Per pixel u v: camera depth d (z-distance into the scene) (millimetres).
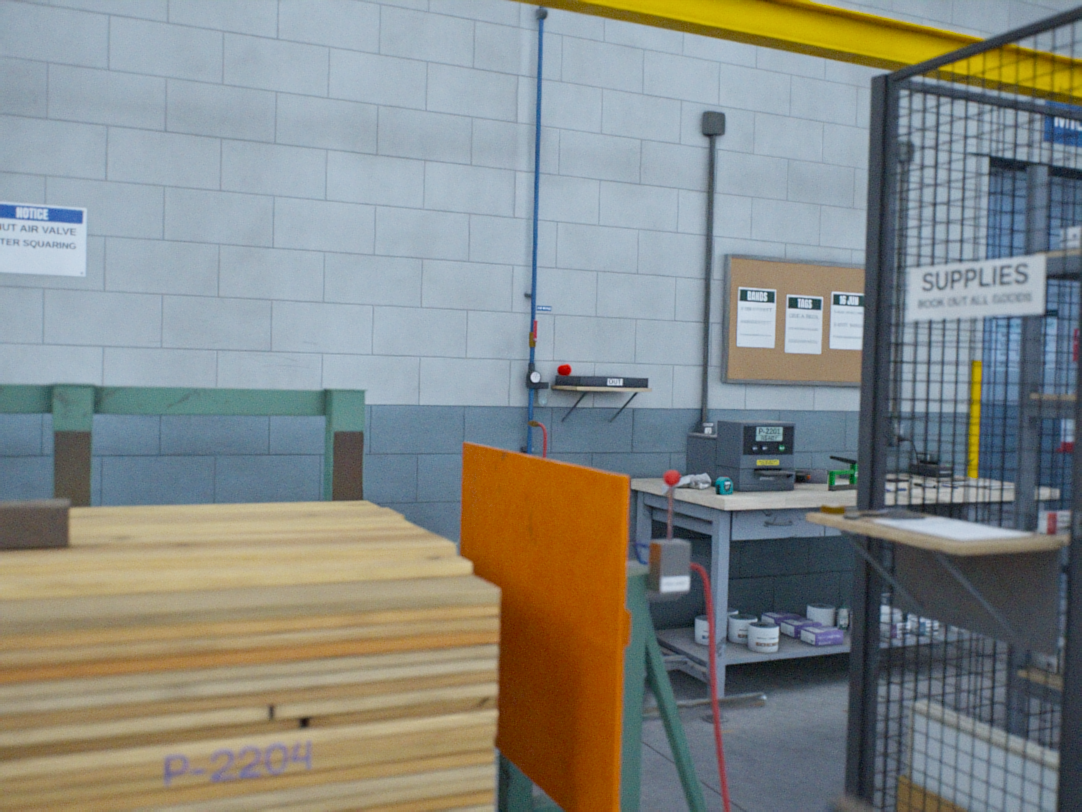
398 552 2339
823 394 5220
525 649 2767
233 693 1971
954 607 2541
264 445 4126
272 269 4112
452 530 4457
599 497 2387
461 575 2309
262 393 3108
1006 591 2399
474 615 2160
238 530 2504
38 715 1836
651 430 4830
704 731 4060
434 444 4409
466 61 4400
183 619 1925
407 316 4340
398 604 2090
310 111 4147
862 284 5268
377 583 2205
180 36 3940
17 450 3771
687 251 4871
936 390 5520
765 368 5049
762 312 5027
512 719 2843
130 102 3878
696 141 4868
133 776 1903
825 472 4770
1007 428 8192
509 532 2880
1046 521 2961
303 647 2017
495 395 4512
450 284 4410
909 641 4752
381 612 2079
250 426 4101
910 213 5402
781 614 4926
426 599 2113
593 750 2397
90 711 1870
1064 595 6883
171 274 3961
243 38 4033
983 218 5608
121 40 3857
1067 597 2279
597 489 2397
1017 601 2370
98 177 3844
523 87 4509
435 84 4350
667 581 2453
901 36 3555
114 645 1884
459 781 2163
